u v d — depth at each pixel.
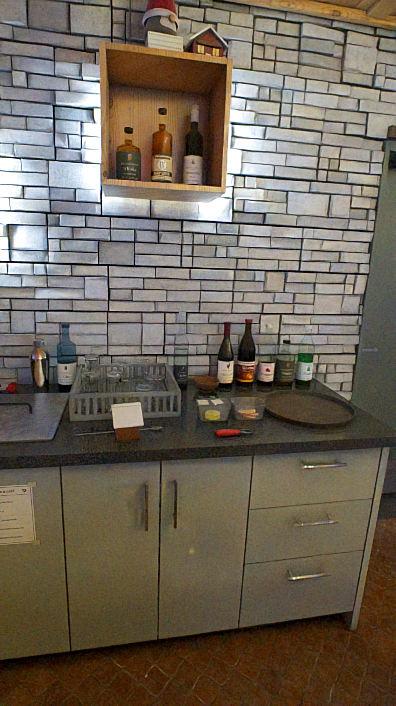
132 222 1.622
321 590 1.459
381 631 1.543
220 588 1.369
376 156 1.728
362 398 2.272
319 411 1.490
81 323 1.683
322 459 1.314
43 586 1.238
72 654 1.408
